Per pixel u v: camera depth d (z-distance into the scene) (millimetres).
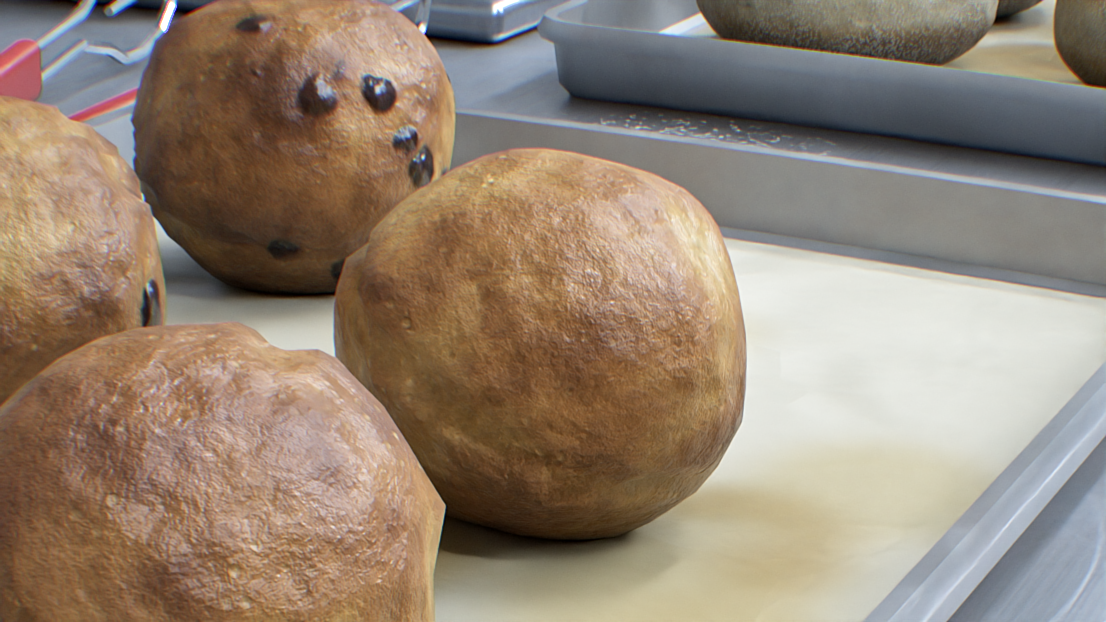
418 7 722
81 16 680
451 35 771
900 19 711
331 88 501
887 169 572
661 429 395
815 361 504
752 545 420
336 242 511
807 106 689
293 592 302
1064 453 423
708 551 416
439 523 331
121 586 297
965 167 663
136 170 526
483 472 397
